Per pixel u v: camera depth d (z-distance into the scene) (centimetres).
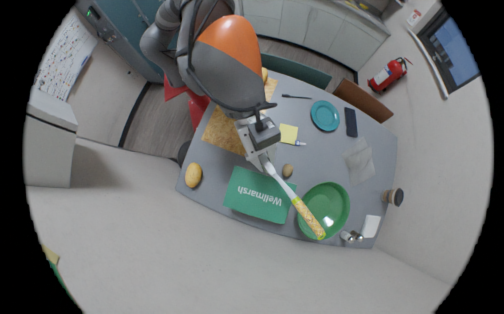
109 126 97.7
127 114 122.9
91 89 53.2
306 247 42.2
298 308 12.5
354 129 53.8
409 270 15.1
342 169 52.0
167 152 128.5
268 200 38.5
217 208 50.0
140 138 131.3
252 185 39.2
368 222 46.3
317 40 120.7
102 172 24.2
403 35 36.7
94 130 74.8
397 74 52.6
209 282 15.2
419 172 36.7
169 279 11.6
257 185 39.2
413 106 45.1
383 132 54.7
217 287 14.7
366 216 48.0
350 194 50.3
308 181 51.5
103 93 72.5
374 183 50.7
